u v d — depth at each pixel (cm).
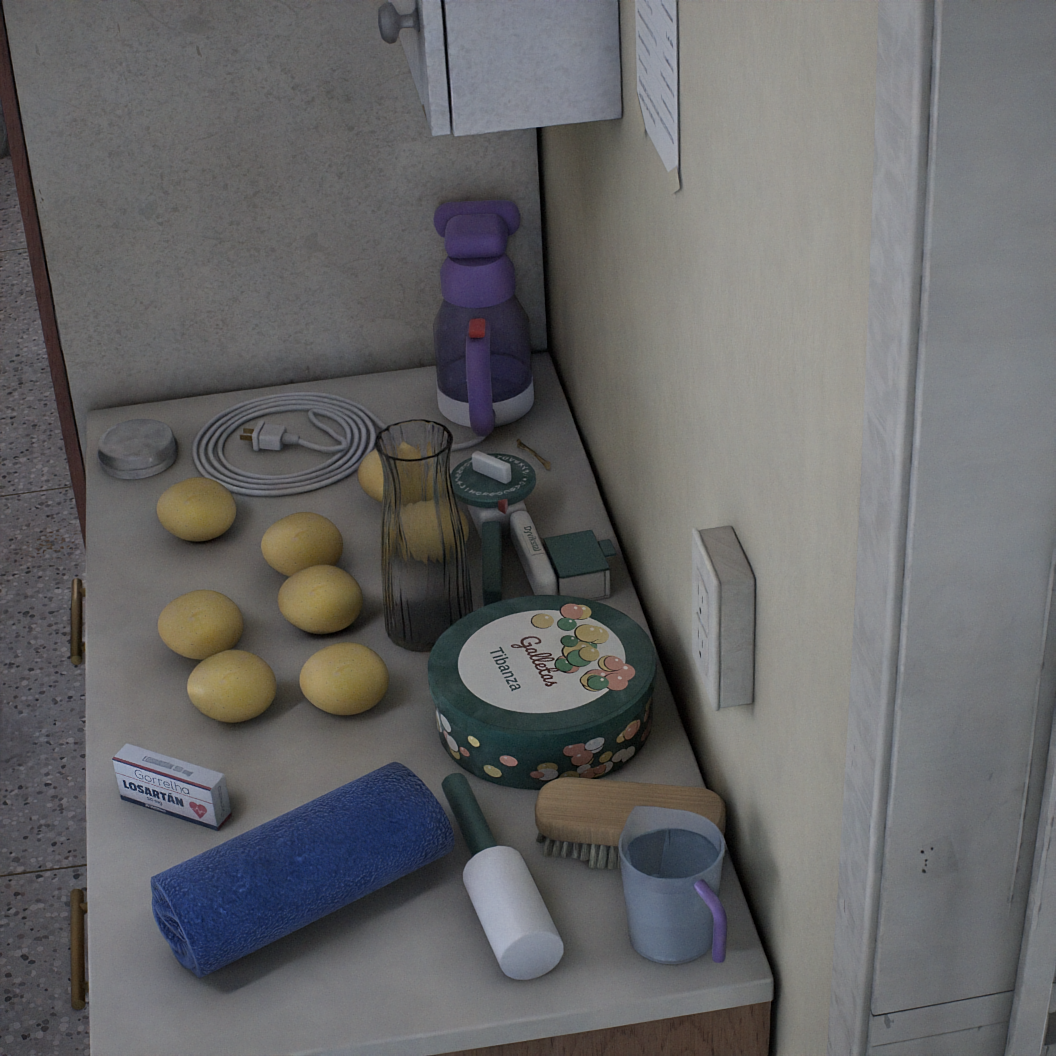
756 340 139.2
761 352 138.3
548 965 158.5
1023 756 119.2
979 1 92.7
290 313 229.7
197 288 226.2
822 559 129.7
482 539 201.7
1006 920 126.8
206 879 157.5
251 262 225.5
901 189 99.6
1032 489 108.6
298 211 223.1
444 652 181.5
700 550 152.2
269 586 202.1
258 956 162.1
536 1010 156.2
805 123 119.4
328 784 178.3
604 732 173.9
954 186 97.9
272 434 221.0
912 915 125.1
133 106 213.4
